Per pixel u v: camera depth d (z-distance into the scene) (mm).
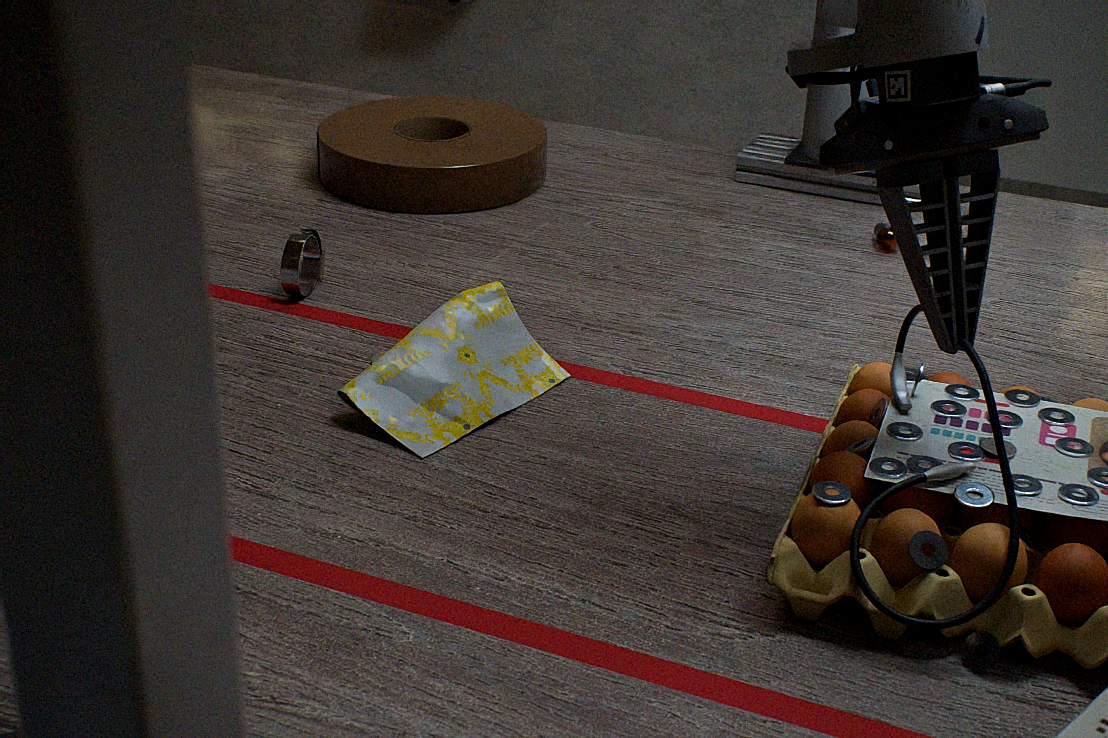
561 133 1735
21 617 280
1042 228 1504
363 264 1375
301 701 827
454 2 3120
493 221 1481
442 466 1057
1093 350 1255
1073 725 720
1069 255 1442
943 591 873
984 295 1351
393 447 1078
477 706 827
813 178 1572
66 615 275
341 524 987
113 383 250
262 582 926
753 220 1503
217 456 283
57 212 235
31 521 268
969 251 945
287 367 1186
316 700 828
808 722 823
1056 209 1554
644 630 893
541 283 1348
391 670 853
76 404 251
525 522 995
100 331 244
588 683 848
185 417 271
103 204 238
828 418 1136
